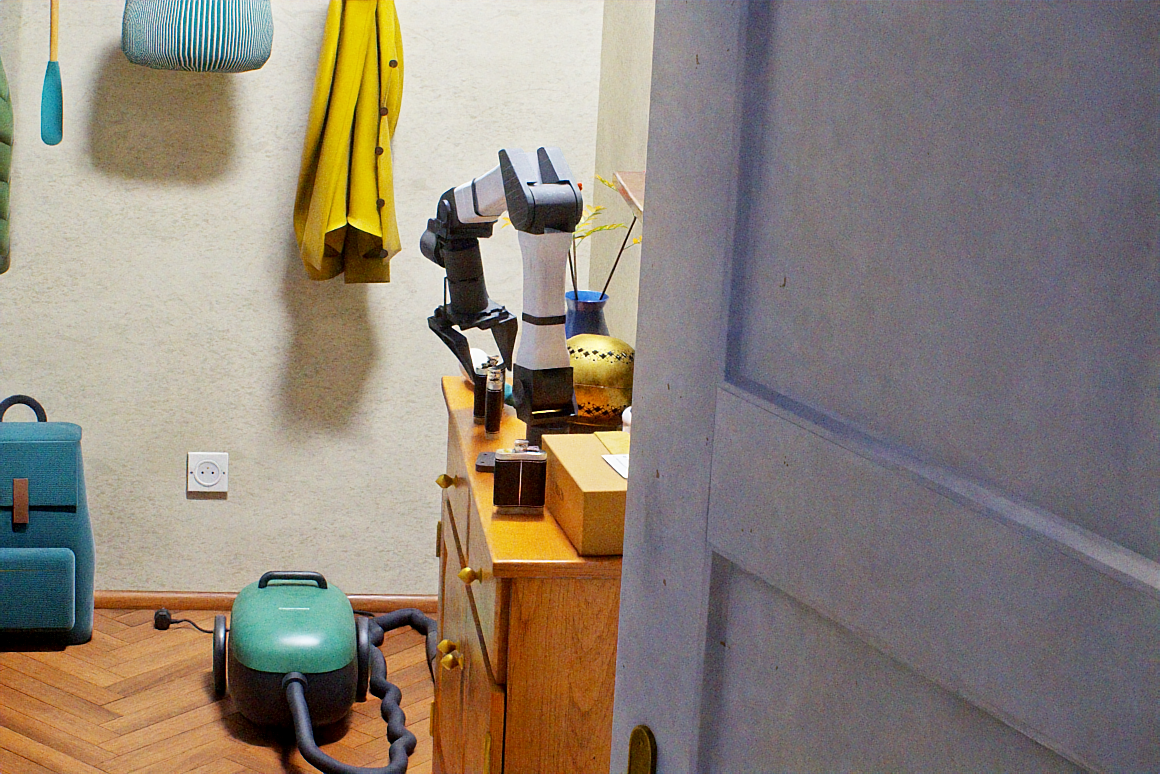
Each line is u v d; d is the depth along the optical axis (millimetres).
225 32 5061
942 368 1748
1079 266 1614
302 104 5288
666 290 2026
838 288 1847
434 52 5293
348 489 5523
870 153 1798
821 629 1903
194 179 5302
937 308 1747
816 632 1910
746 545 1957
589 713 3511
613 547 3465
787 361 1912
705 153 1958
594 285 5374
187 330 5386
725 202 1940
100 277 5332
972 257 1709
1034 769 1696
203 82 5250
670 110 1997
